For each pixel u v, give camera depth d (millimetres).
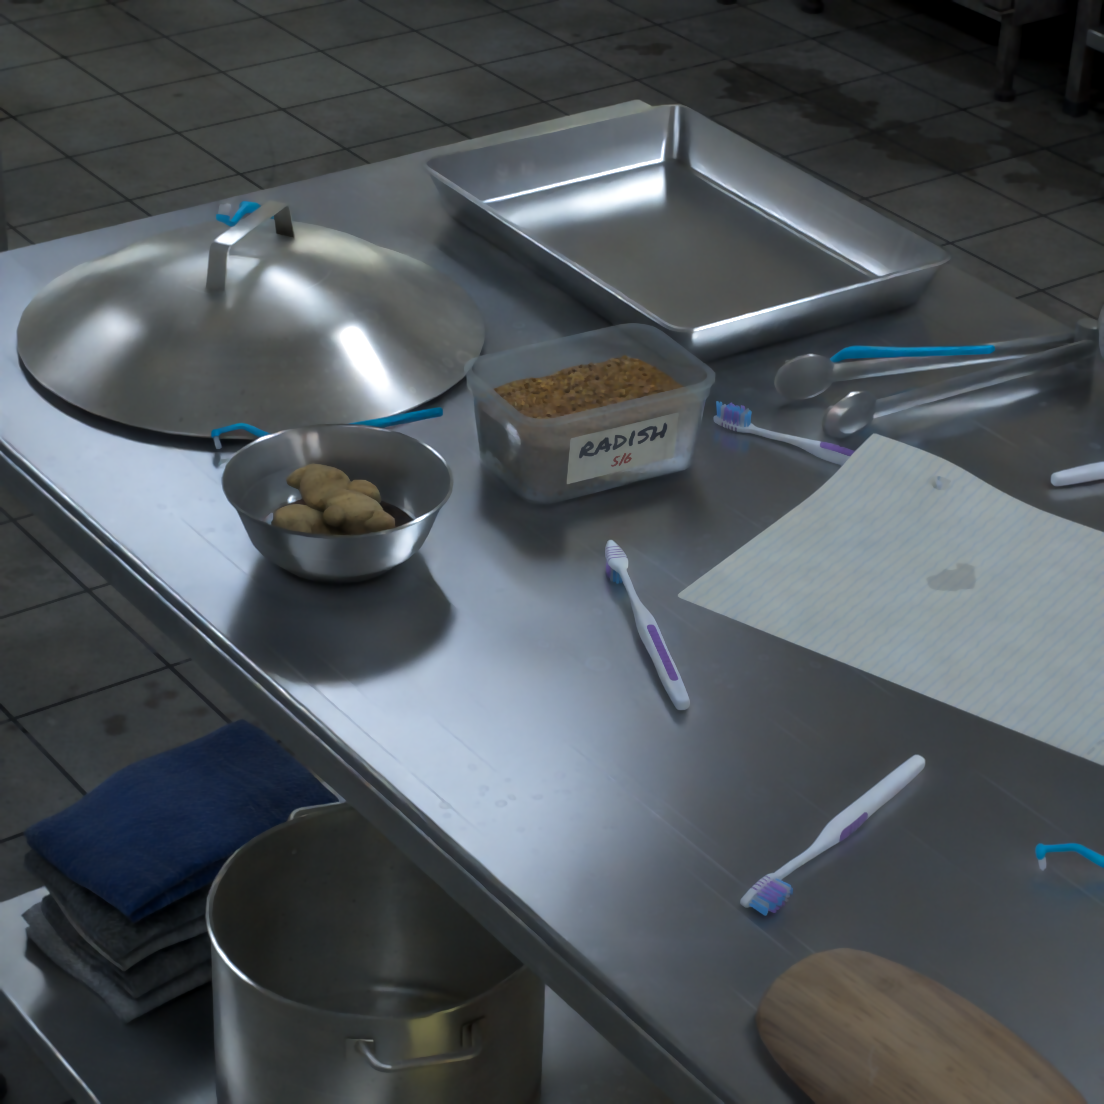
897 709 1765
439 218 2386
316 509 1875
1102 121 4831
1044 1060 1443
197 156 4566
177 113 4720
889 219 2305
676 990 1522
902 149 4693
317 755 1741
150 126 4668
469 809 1658
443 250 2331
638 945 1554
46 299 2193
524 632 1827
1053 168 4645
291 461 1934
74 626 3338
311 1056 2171
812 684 1786
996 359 2165
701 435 2068
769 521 1963
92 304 2128
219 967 2218
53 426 2046
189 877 2408
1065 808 1679
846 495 1994
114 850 2421
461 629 1828
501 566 1898
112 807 2466
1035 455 2059
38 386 2099
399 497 1935
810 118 4798
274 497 1928
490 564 1900
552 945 1563
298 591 1861
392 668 1785
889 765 1712
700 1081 1475
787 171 2399
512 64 4968
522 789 1677
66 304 2153
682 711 1755
